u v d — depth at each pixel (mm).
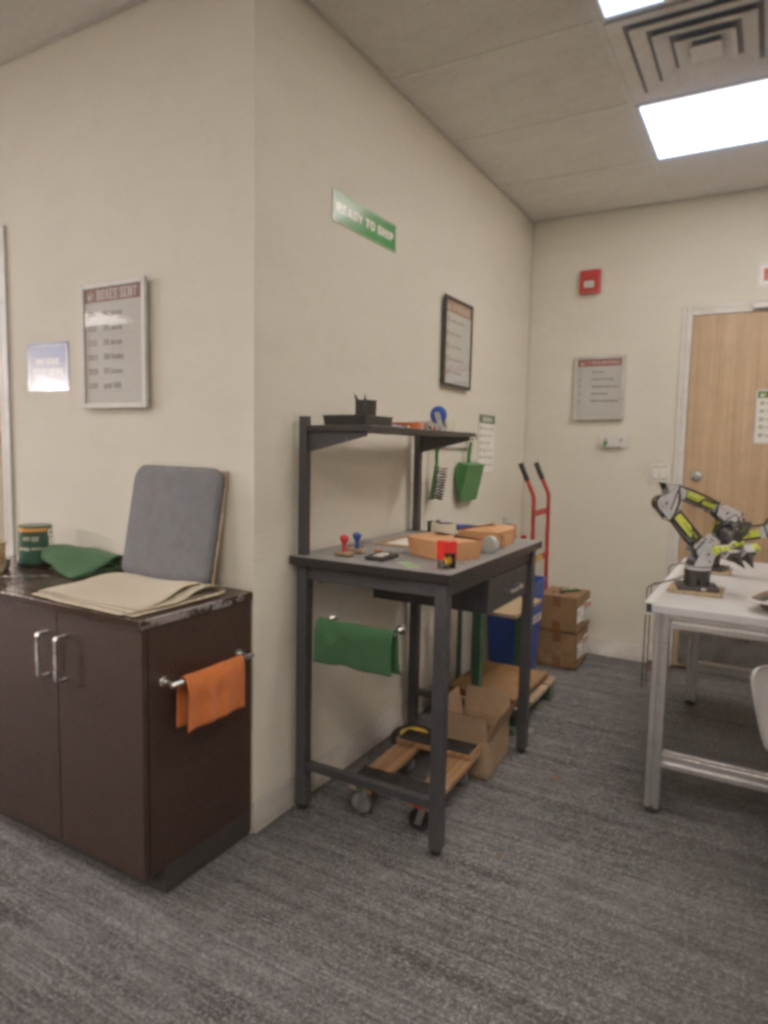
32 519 2690
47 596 1963
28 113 2523
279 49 2079
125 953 1680
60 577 2284
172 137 2172
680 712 3312
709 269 3771
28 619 2016
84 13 2260
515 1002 1556
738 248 3694
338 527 2538
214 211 2106
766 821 2345
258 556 2147
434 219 3060
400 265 2818
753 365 3689
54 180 2477
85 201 2401
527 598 2766
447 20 2257
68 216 2452
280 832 2218
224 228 2091
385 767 2418
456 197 3246
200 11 2077
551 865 2072
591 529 4197
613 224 4006
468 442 3523
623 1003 1559
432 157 3004
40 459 2637
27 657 2032
